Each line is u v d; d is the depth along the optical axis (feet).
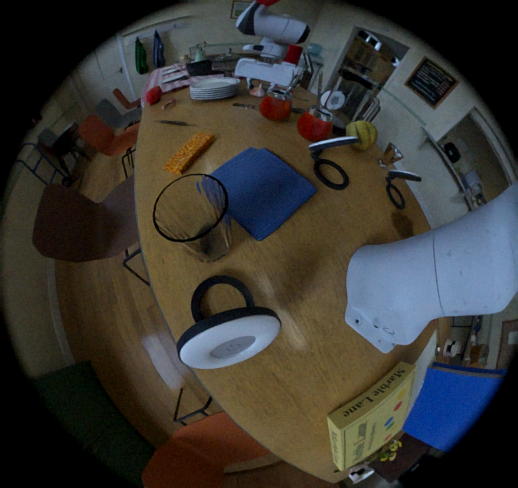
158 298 0.571
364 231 0.820
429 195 4.277
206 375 0.523
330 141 0.599
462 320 2.750
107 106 1.181
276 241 0.714
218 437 0.985
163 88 1.075
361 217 0.843
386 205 0.933
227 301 0.620
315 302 0.675
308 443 0.445
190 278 0.617
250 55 3.682
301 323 0.643
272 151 0.858
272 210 0.715
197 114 0.895
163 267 0.606
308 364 0.600
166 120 0.806
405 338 0.480
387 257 0.523
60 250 0.627
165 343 2.406
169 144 0.773
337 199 0.840
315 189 0.792
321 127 0.761
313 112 0.690
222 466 0.693
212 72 1.235
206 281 0.600
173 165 0.680
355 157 1.015
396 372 0.577
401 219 0.938
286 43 0.406
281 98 0.719
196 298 0.578
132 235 1.456
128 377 1.926
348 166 0.954
